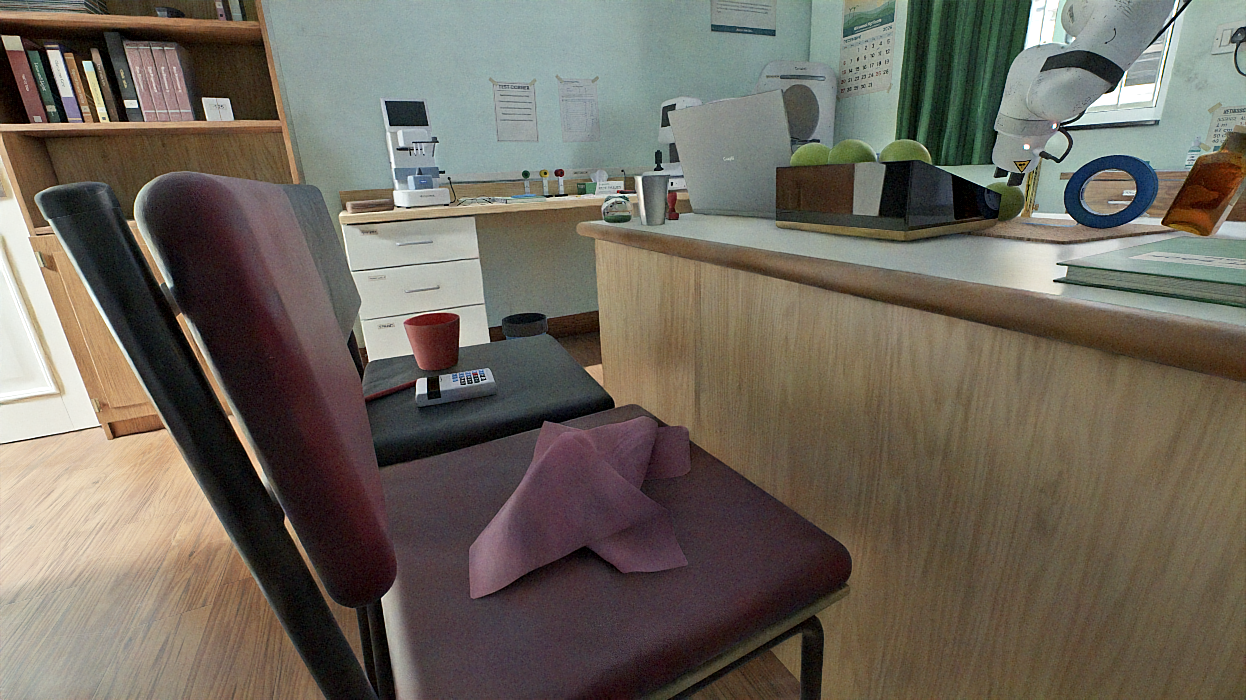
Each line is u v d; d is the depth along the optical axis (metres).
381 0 2.184
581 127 2.689
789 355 0.675
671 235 0.869
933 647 0.550
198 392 0.228
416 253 1.982
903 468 0.547
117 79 1.716
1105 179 1.693
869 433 0.580
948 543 0.514
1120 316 0.341
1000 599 0.475
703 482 0.626
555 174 2.564
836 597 0.515
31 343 1.892
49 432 1.979
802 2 3.054
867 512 0.602
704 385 0.875
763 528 0.540
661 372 1.007
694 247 0.776
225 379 0.242
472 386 0.891
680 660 0.416
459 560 0.514
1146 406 0.356
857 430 0.595
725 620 0.440
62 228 0.192
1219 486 0.329
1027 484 0.437
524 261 2.747
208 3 1.931
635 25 2.671
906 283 0.476
